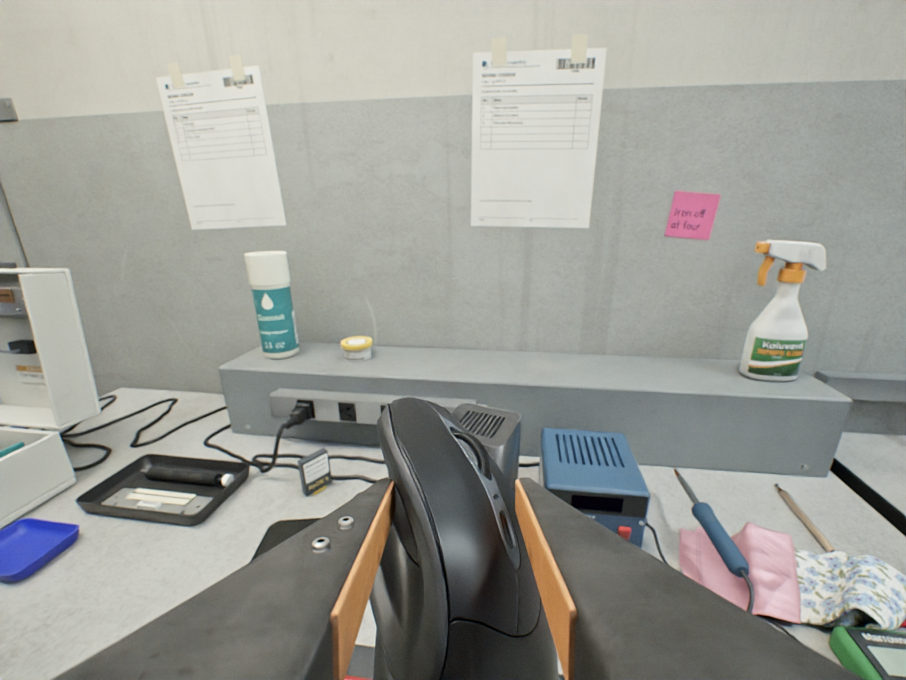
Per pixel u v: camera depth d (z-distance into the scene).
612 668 0.053
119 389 0.952
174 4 0.688
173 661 0.053
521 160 0.691
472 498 0.113
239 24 0.685
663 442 0.640
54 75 0.757
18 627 0.399
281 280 0.716
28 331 0.624
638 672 0.052
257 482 0.622
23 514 0.547
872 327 0.697
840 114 0.607
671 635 0.058
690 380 0.648
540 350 0.797
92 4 0.707
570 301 0.758
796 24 0.580
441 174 0.718
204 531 0.525
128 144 0.780
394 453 0.118
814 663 0.053
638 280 0.728
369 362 0.734
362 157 0.727
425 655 0.095
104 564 0.474
